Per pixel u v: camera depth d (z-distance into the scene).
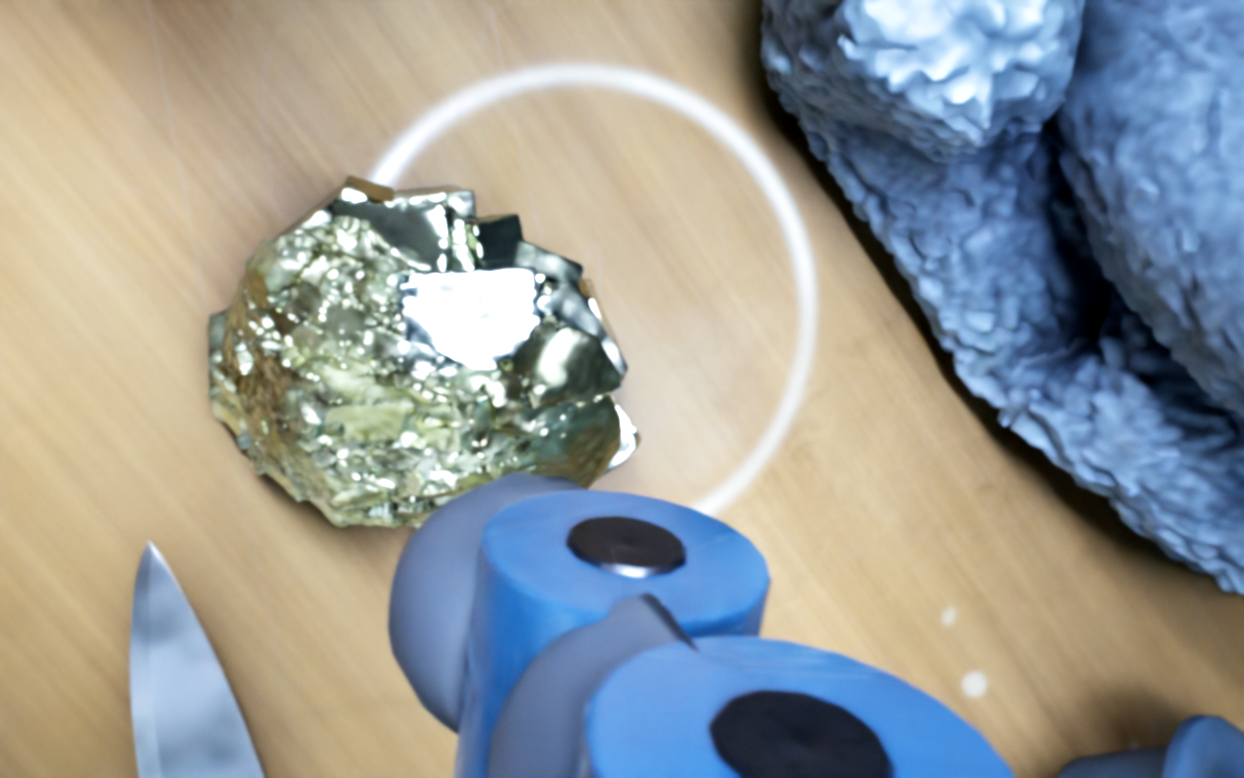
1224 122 0.173
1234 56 0.178
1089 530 0.247
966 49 0.167
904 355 0.236
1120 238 0.188
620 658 0.070
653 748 0.060
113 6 0.201
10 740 0.207
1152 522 0.218
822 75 0.184
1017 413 0.226
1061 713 0.249
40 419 0.204
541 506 0.089
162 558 0.204
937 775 0.062
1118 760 0.230
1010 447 0.242
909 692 0.069
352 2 0.209
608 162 0.221
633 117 0.221
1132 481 0.214
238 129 0.207
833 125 0.209
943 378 0.238
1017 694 0.247
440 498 0.188
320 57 0.209
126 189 0.204
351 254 0.172
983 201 0.207
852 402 0.235
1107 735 0.252
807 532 0.235
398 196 0.200
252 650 0.214
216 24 0.205
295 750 0.217
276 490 0.213
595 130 0.220
